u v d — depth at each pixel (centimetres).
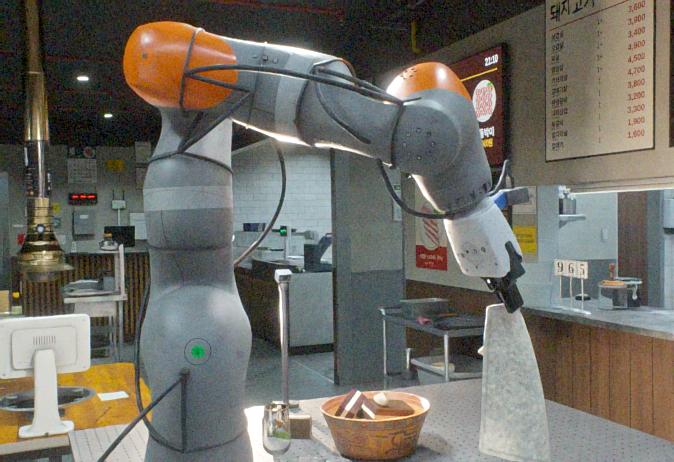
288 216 1091.5
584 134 330.4
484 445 112.6
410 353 417.4
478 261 107.5
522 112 372.5
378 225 626.4
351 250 617.5
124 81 715.2
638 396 306.3
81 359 254.6
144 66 102.1
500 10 387.5
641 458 162.5
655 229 575.8
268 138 788.3
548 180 355.1
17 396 302.6
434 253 459.7
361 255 621.2
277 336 777.9
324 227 1113.7
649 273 582.9
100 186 990.3
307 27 523.1
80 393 312.7
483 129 394.7
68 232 976.9
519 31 372.9
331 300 767.5
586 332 333.8
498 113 381.5
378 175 625.1
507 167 109.9
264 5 440.1
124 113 927.2
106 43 562.2
